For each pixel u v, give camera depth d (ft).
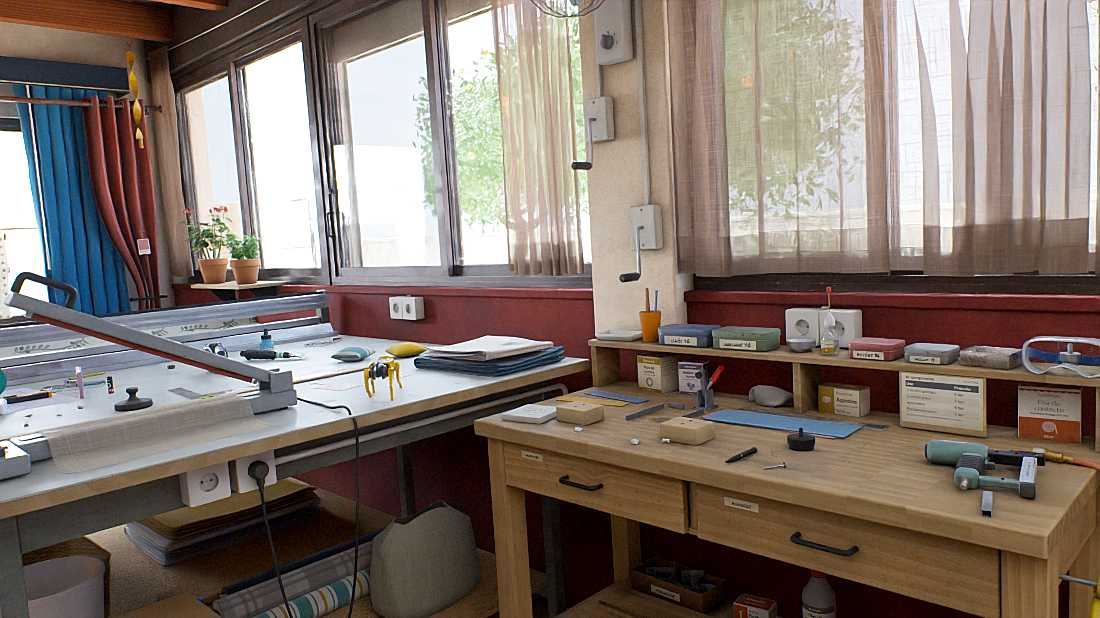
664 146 6.758
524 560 6.309
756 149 6.104
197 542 9.251
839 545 4.208
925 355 5.081
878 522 3.936
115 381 7.911
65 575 6.662
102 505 4.817
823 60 5.734
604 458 5.211
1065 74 4.626
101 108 14.034
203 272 12.991
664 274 6.911
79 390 7.007
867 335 5.856
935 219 5.214
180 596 6.375
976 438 4.878
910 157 5.400
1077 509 3.856
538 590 7.964
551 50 7.558
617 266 7.280
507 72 8.041
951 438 4.910
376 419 5.823
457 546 7.466
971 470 4.018
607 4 6.836
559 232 7.705
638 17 6.751
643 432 5.491
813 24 5.746
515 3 7.726
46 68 13.480
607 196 7.270
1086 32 4.541
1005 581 3.652
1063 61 4.627
